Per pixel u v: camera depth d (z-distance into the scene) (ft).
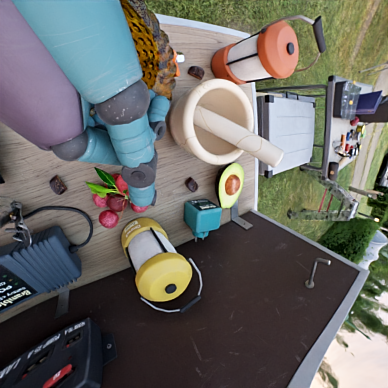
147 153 0.247
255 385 0.498
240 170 1.260
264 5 3.353
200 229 1.133
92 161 0.240
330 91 2.080
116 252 1.088
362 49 6.707
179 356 0.615
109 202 0.813
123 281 1.052
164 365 0.582
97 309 0.843
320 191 8.669
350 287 0.761
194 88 0.687
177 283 0.763
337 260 0.949
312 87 2.375
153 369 0.569
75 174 0.813
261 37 0.625
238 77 0.933
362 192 11.682
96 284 1.022
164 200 1.157
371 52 7.347
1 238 0.681
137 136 0.220
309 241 1.165
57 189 0.731
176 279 0.751
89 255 0.988
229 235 1.382
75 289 0.970
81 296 0.921
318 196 8.707
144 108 0.198
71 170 0.794
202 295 0.927
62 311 0.808
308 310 0.717
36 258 0.663
